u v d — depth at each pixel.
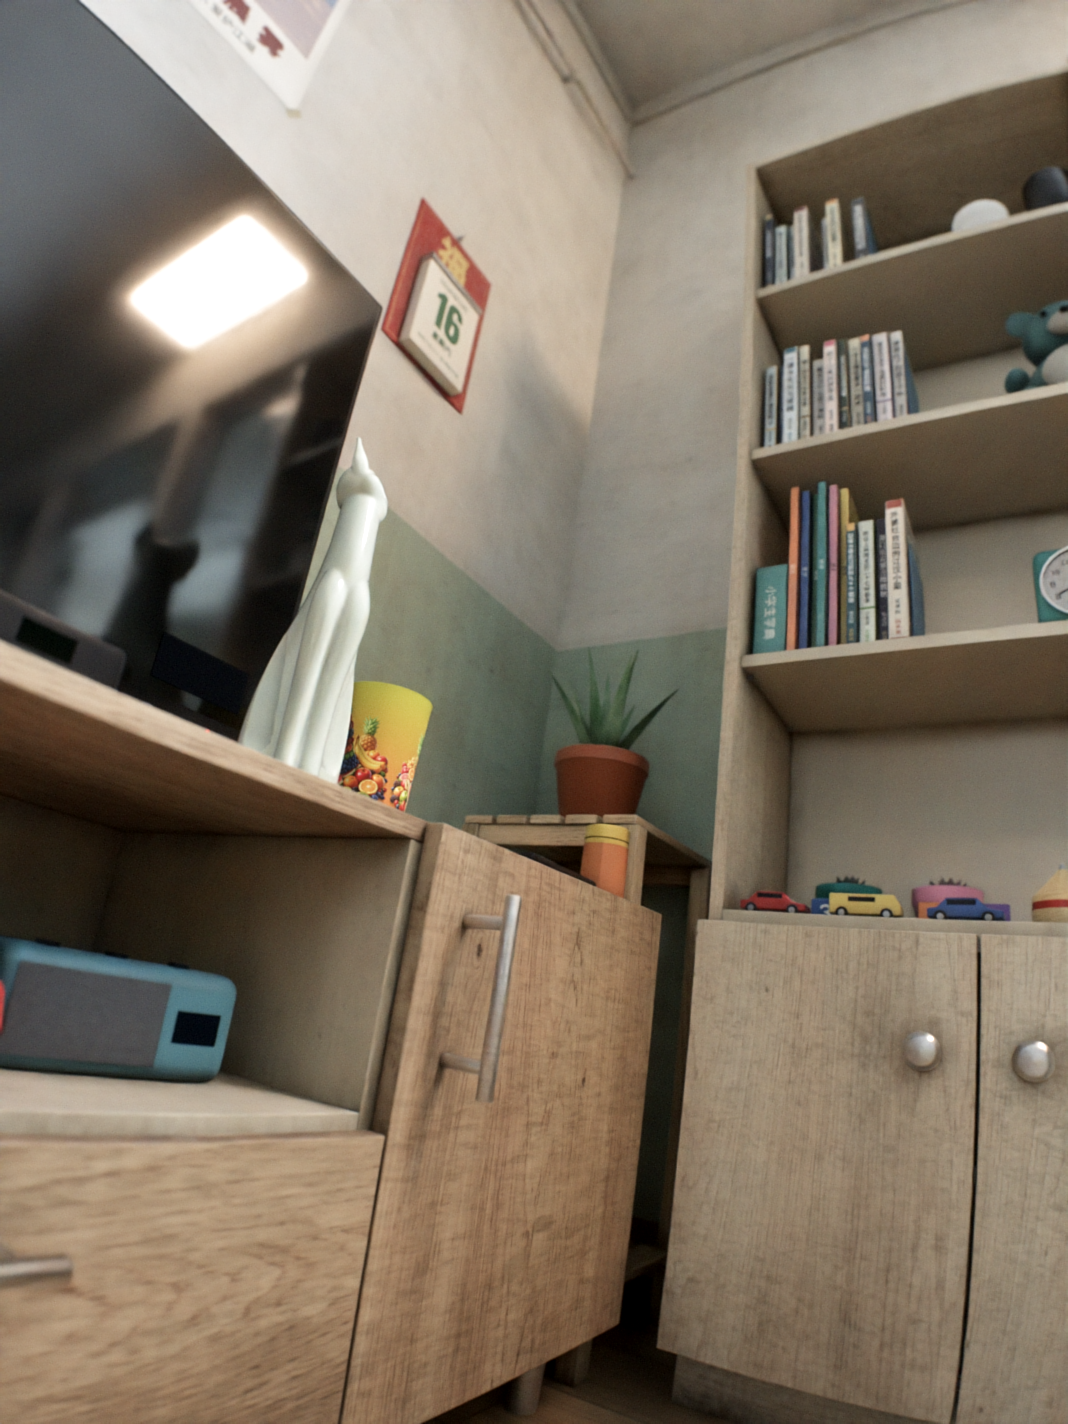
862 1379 0.624
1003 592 1.091
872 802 1.091
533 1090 0.633
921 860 1.030
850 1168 0.698
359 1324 0.457
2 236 0.540
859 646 0.924
